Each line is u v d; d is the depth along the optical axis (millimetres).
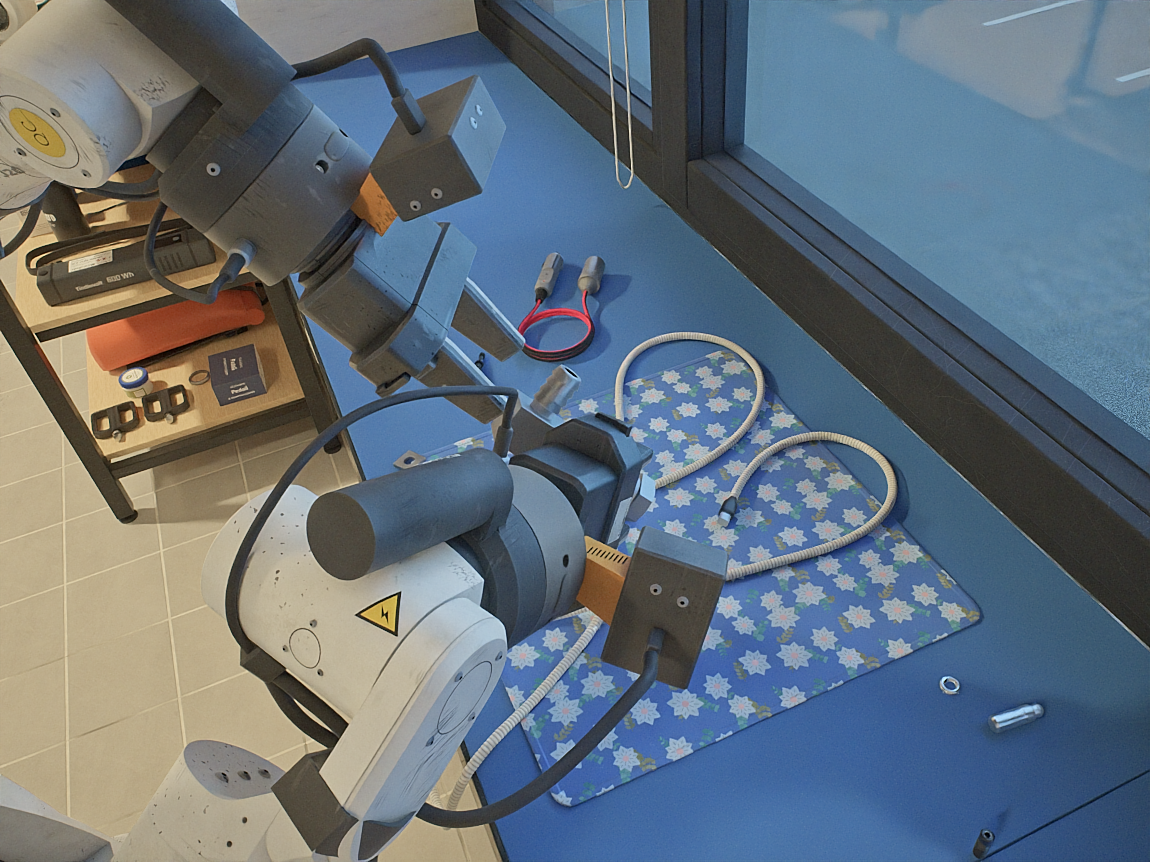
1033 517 696
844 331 852
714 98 1003
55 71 397
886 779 610
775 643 691
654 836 597
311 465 2279
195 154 438
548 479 501
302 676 377
